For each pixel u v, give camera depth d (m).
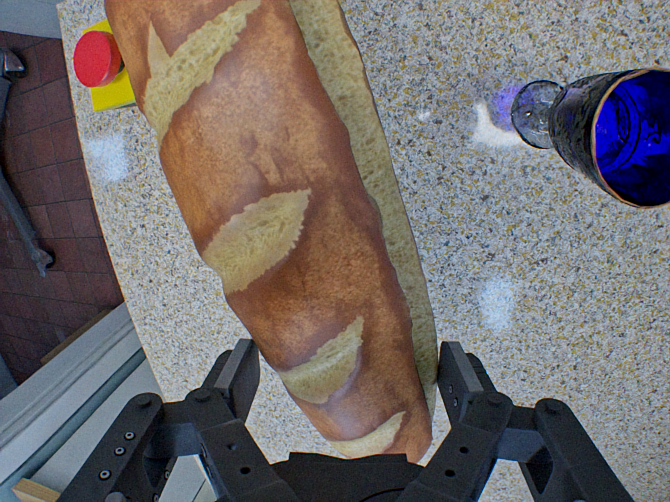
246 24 0.082
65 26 0.285
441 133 0.262
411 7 0.232
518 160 0.256
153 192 0.332
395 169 0.279
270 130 0.092
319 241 0.103
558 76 0.228
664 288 0.262
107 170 0.334
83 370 0.816
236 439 0.089
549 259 0.278
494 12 0.221
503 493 0.390
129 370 0.971
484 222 0.279
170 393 0.439
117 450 0.084
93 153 0.331
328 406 0.133
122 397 0.862
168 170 0.107
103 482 0.074
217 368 0.137
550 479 0.088
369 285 0.112
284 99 0.089
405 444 0.150
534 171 0.256
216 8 0.080
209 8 0.080
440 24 0.233
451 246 0.292
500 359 0.320
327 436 0.152
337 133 0.095
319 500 0.078
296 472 0.086
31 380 0.763
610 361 0.297
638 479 0.344
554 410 0.101
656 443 0.321
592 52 0.215
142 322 0.400
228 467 0.079
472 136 0.258
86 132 0.324
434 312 0.316
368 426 0.137
